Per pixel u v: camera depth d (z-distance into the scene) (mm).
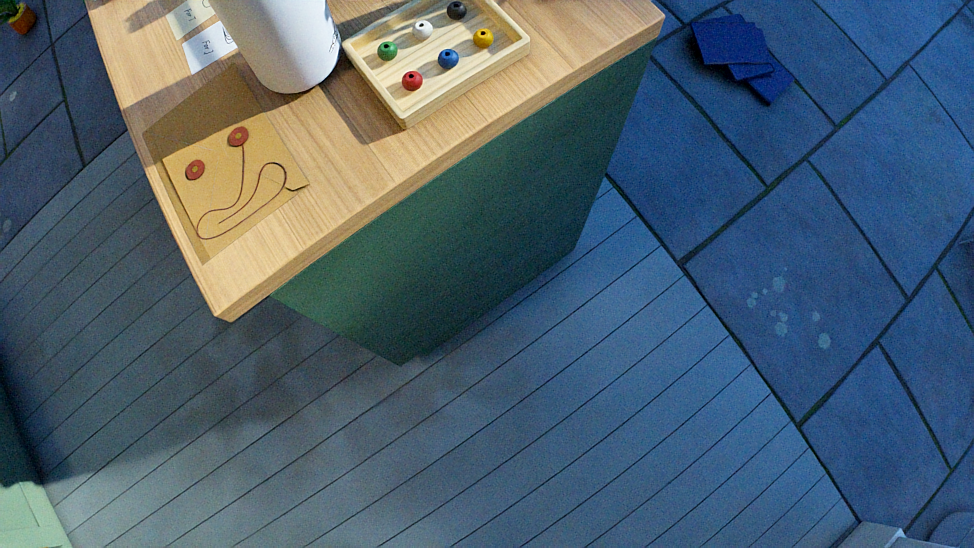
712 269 1270
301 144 485
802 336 1225
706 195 1313
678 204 1309
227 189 474
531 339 1240
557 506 1152
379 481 1171
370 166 478
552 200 824
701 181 1322
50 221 1339
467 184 573
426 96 469
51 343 1252
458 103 490
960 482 1107
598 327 1243
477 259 835
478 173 566
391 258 611
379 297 695
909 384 1183
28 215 1348
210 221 467
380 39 503
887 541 943
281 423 1209
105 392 1220
